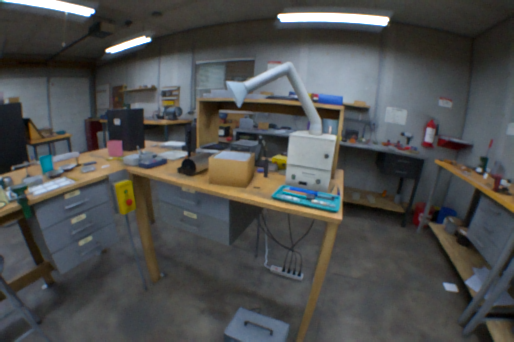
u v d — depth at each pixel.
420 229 2.089
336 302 1.281
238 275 1.505
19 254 1.173
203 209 0.946
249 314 0.852
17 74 2.679
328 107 0.990
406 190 2.743
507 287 0.951
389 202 2.536
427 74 2.217
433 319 1.037
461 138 2.240
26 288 0.921
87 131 4.545
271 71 0.778
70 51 3.435
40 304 0.865
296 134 0.863
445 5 1.411
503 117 1.381
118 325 0.939
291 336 1.037
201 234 0.998
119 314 1.011
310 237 2.053
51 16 1.748
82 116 4.523
